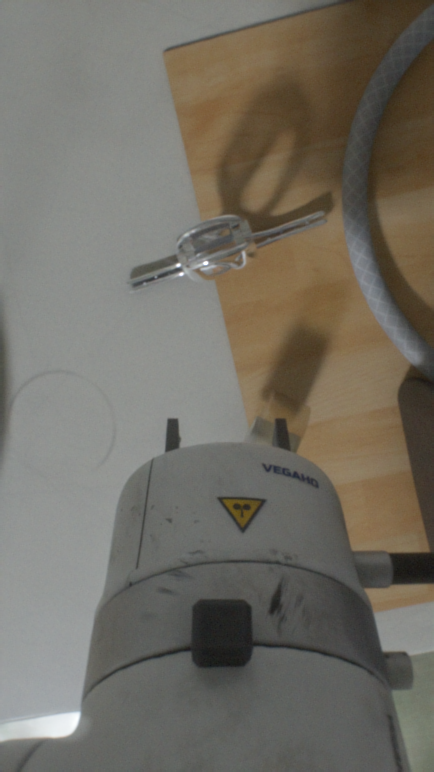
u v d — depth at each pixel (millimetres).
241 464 177
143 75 302
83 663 337
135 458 323
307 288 304
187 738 107
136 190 308
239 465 176
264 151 299
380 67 281
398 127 293
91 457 325
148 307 314
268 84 296
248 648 111
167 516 165
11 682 342
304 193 299
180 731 108
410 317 301
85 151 308
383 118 293
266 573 133
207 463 177
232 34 294
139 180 308
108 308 316
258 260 305
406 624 320
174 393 318
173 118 303
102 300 316
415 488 309
